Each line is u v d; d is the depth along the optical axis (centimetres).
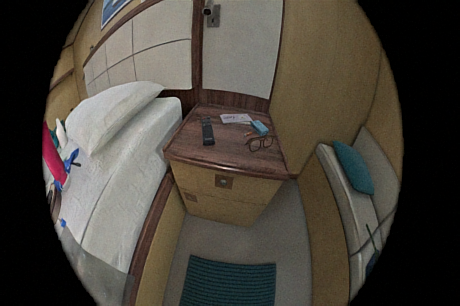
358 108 41.9
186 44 39.6
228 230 67.6
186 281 40.1
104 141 19.9
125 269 13.1
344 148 47.9
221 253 56.3
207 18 38.2
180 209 59.4
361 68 23.8
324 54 37.0
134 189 26.6
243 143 42.0
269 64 48.6
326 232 41.4
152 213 32.0
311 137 71.7
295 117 66.7
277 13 31.2
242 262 52.3
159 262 32.1
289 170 31.5
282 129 74.0
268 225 69.9
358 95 36.7
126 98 28.1
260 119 57.7
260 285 39.7
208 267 48.6
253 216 53.5
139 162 29.4
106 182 17.1
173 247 48.4
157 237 33.7
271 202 83.4
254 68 51.6
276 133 46.3
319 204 57.6
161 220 38.0
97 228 10.5
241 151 38.8
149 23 31.2
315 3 19.3
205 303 31.5
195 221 70.0
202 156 33.2
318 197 60.8
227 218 59.4
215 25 40.3
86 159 18.2
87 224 8.0
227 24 40.2
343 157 46.6
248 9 33.6
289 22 34.8
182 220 63.2
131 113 31.4
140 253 21.8
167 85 52.1
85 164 16.9
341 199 37.4
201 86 64.1
